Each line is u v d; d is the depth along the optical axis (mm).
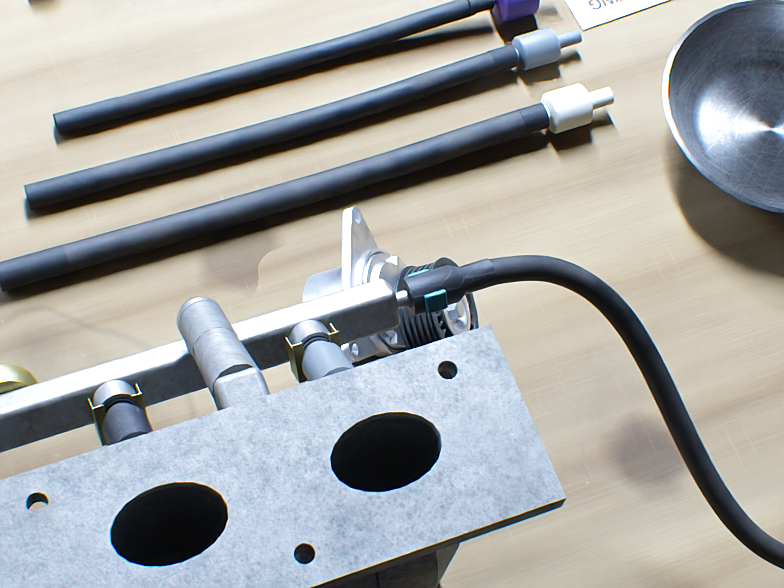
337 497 706
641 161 1065
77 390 777
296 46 1075
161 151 1017
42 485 695
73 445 946
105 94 1046
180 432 711
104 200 1014
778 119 1077
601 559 950
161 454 706
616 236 1040
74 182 1001
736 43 1088
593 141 1068
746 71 1091
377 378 731
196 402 965
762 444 990
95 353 971
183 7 1079
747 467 983
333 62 1073
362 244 952
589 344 1007
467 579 937
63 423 781
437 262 958
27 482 695
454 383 734
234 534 695
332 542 698
